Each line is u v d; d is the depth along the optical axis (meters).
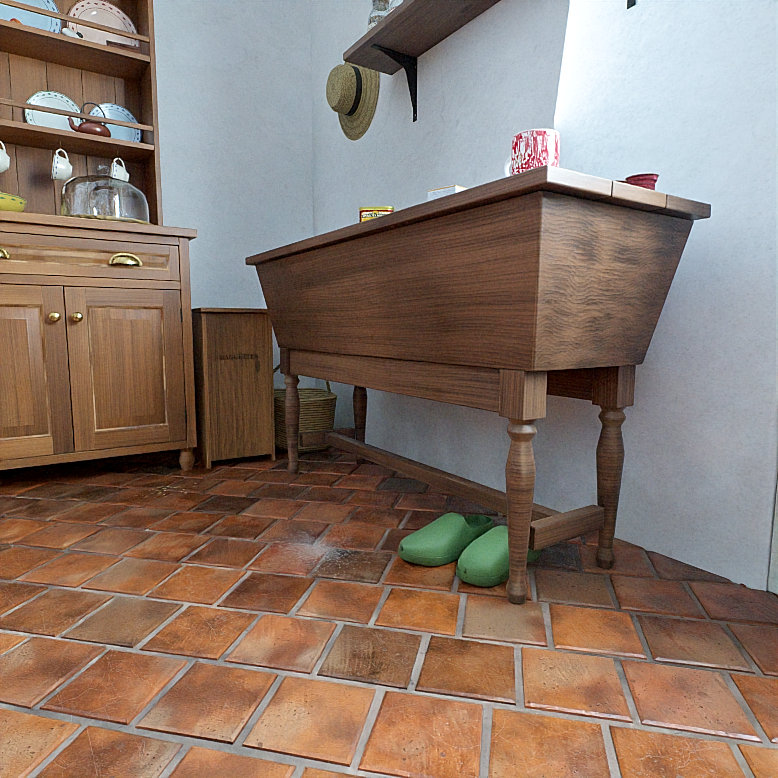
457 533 1.294
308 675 0.870
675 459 1.280
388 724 0.757
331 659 0.904
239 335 2.100
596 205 0.949
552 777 0.670
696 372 1.227
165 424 2.000
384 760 0.695
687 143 1.212
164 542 1.388
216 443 2.097
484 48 1.712
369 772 0.682
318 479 1.962
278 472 2.050
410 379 1.325
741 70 1.114
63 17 1.940
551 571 1.231
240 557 1.302
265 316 2.145
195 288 2.506
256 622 1.025
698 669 0.888
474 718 0.768
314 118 2.712
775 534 1.118
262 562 1.272
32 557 1.299
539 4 1.525
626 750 0.711
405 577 1.198
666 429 1.293
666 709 0.788
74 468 2.104
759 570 1.145
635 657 0.916
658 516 1.324
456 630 1.000
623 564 1.265
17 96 2.067
